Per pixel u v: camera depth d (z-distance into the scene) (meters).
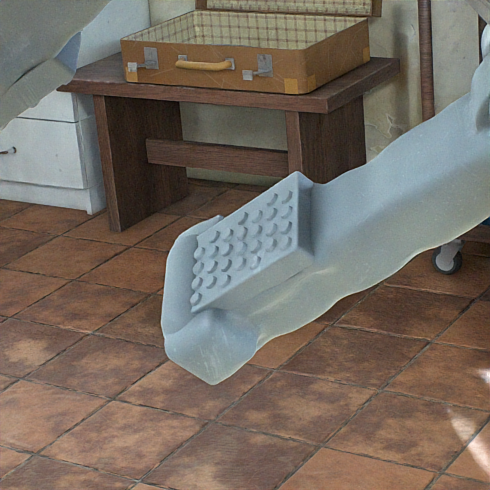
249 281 0.277
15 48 0.238
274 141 4.072
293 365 2.998
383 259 0.274
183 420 2.804
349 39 3.501
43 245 3.827
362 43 3.563
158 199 3.998
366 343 3.070
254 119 4.082
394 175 0.266
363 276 0.277
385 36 3.759
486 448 2.600
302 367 2.985
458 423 2.698
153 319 3.290
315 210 0.279
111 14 3.993
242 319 0.286
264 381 2.938
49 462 2.688
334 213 0.274
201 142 3.830
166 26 3.757
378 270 0.276
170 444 2.715
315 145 3.511
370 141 3.899
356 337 3.104
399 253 0.273
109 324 3.285
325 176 3.576
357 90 3.453
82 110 3.934
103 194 4.063
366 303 3.273
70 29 0.233
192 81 3.506
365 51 3.580
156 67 3.548
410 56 3.739
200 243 0.297
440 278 3.376
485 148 0.252
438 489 2.479
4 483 2.627
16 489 2.602
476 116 0.251
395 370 2.934
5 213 4.109
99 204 4.053
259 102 3.431
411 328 3.123
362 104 3.702
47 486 2.603
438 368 2.926
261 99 3.424
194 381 2.964
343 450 2.643
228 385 2.934
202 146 3.810
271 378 2.947
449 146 0.258
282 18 3.720
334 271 0.276
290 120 3.437
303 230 0.274
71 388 2.984
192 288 0.289
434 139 0.263
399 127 3.833
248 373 2.979
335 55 3.449
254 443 2.691
